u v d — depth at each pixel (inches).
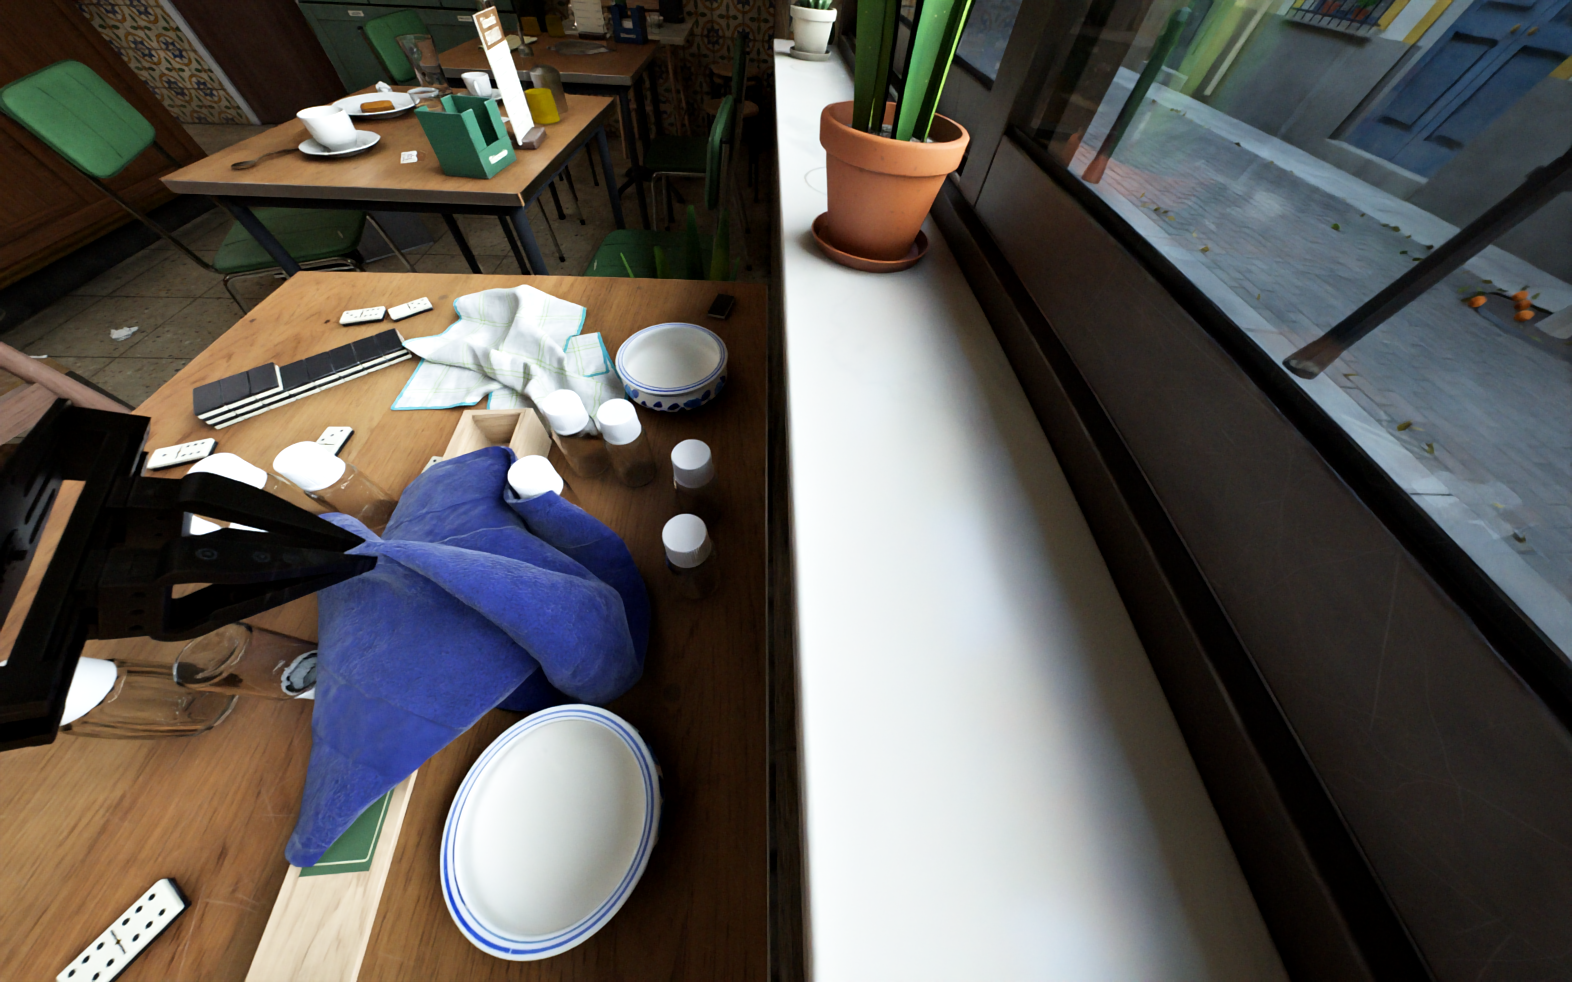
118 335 56.60
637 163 59.78
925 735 5.79
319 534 8.31
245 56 96.84
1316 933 4.38
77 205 62.04
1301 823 4.69
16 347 54.62
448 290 21.95
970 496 8.23
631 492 15.68
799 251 13.16
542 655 9.40
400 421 16.67
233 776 9.82
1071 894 4.87
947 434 9.13
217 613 6.98
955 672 6.32
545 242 80.22
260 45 95.48
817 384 9.67
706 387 17.14
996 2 317.99
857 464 8.45
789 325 10.87
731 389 19.16
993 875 4.94
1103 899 4.86
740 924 9.26
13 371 18.76
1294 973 4.54
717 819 10.38
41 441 5.91
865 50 9.37
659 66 104.31
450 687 9.59
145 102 68.72
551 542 12.82
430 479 12.85
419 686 9.42
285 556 7.43
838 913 4.64
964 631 6.69
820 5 28.97
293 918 7.40
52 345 55.38
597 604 10.85
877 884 4.82
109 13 88.24
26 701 4.56
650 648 12.63
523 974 8.46
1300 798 4.84
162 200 67.61
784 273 12.38
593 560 13.01
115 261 67.07
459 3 81.28
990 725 5.92
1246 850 5.14
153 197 66.58
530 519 11.85
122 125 36.33
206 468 10.93
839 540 7.45
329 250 44.29
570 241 81.03
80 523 5.85
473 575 9.16
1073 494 8.51
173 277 66.35
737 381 19.49
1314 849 4.55
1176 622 6.30
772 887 30.58
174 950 8.06
